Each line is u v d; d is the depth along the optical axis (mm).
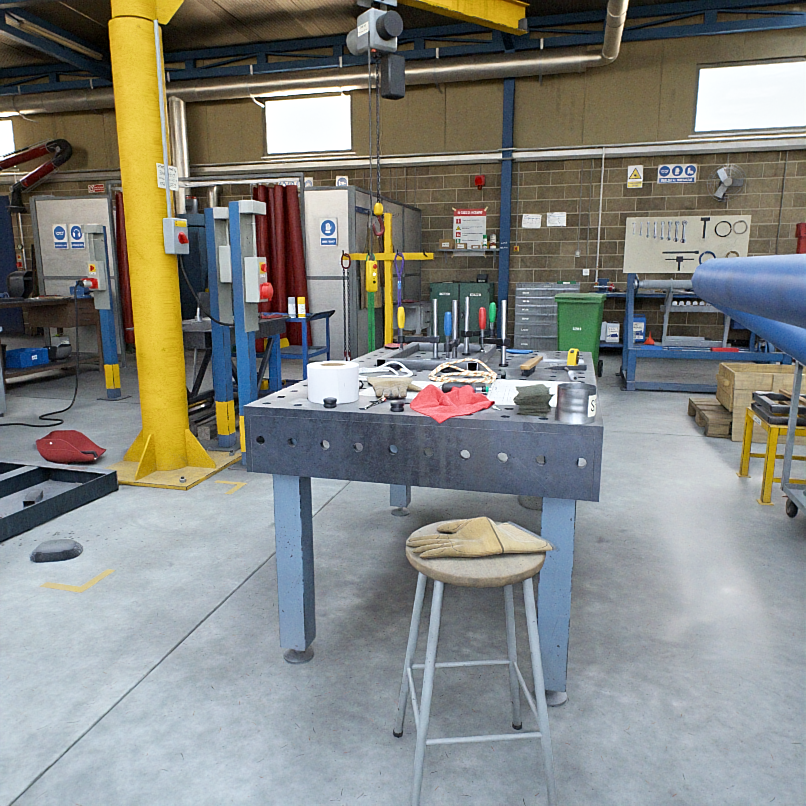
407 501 3306
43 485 3759
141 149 3614
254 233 3848
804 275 216
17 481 3642
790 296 224
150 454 3921
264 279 3922
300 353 6026
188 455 4061
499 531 1455
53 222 8109
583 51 8679
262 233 7341
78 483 3788
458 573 1358
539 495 1715
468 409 1821
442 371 2470
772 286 246
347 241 7179
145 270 3742
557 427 1667
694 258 9223
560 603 1816
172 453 3983
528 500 3406
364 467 1830
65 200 8003
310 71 9704
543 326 9490
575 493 1689
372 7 4464
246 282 3864
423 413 1775
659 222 9249
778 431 3385
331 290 7338
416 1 4538
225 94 10119
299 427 1859
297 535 1994
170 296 3831
